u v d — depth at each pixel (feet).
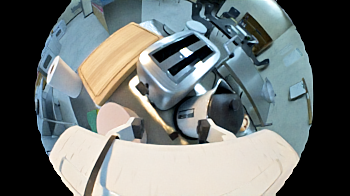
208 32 3.631
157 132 1.155
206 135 0.295
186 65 1.011
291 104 1.125
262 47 5.953
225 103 0.606
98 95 0.968
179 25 5.999
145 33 1.342
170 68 0.729
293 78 1.227
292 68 1.326
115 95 1.150
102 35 4.531
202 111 0.652
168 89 0.662
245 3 3.675
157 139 1.132
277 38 3.466
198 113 0.696
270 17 2.357
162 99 0.762
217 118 0.571
